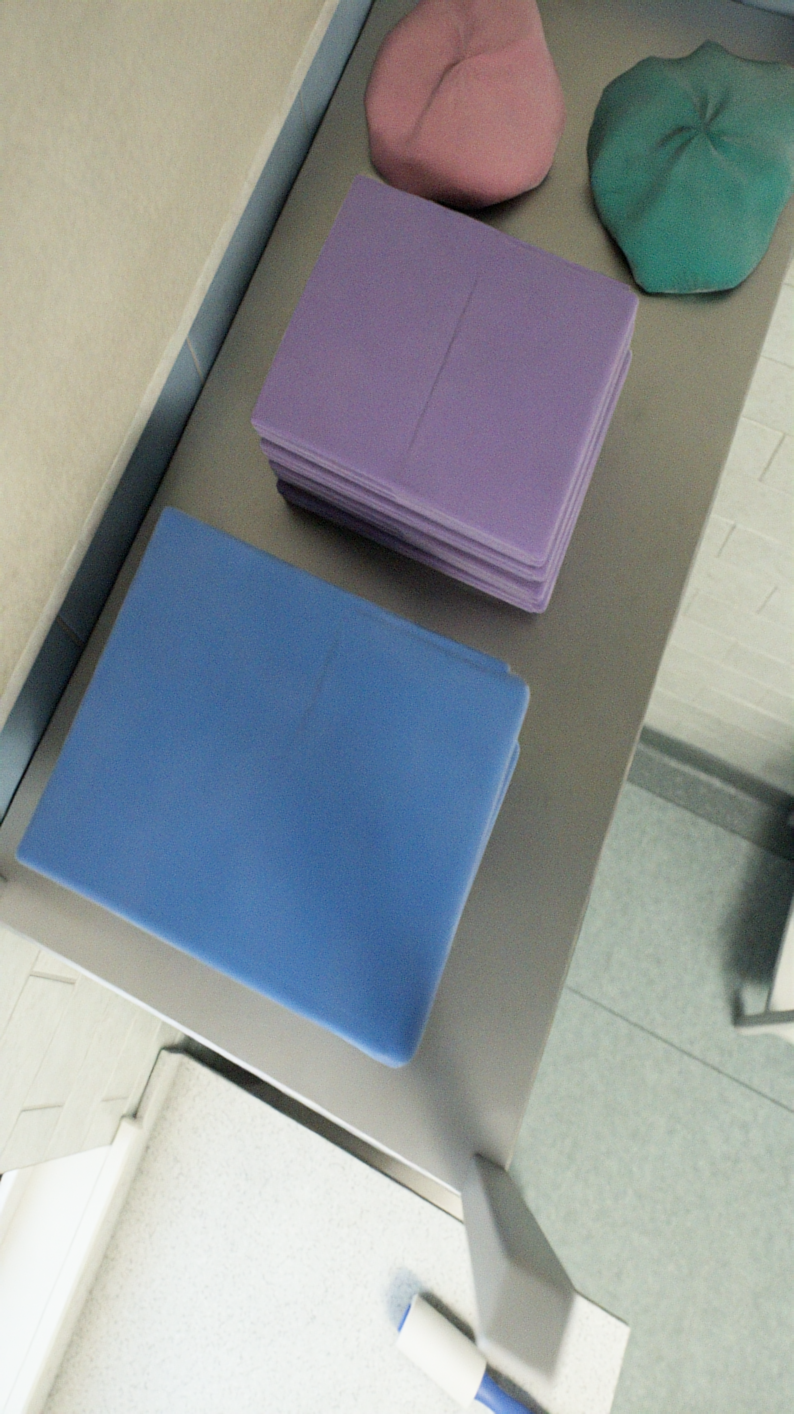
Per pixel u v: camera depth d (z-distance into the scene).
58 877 0.504
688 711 1.959
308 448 0.600
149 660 0.531
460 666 0.519
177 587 0.541
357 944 0.484
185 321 0.663
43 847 0.508
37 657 0.622
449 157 0.721
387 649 0.524
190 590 0.540
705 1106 2.009
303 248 0.740
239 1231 1.167
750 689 1.756
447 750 0.508
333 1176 1.176
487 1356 1.118
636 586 0.653
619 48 0.769
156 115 0.564
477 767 0.504
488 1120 0.572
